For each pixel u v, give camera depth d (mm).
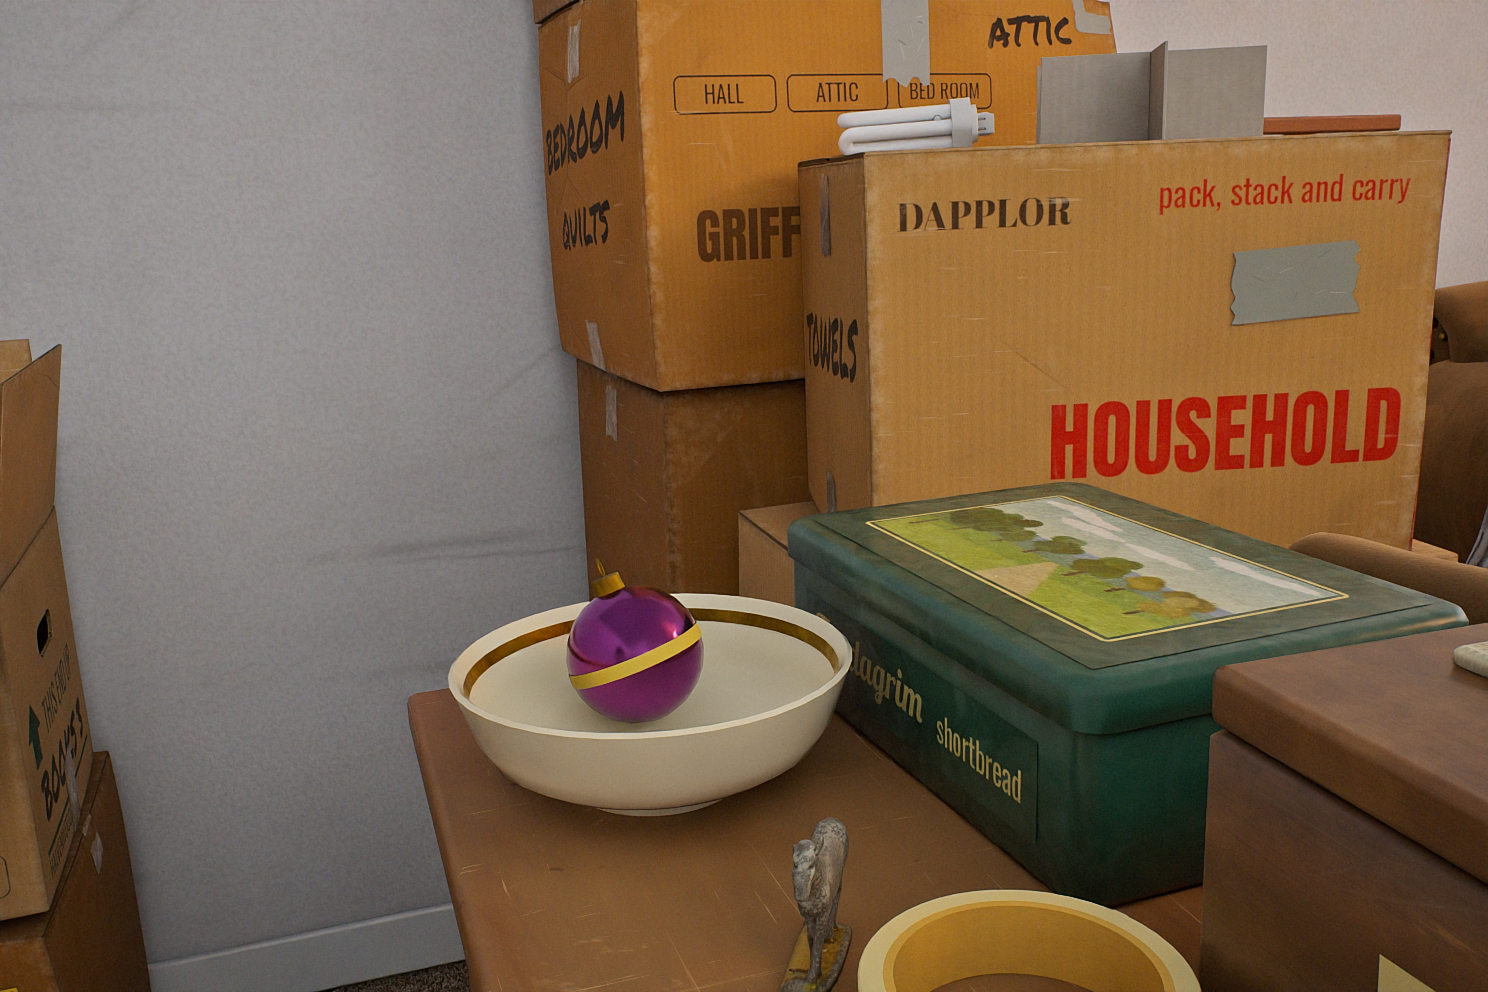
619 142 1213
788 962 427
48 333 1460
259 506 1572
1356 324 918
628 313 1258
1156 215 887
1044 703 442
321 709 1648
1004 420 911
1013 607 501
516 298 1622
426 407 1613
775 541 1110
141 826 1605
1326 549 671
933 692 522
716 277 1212
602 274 1310
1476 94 2045
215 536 1563
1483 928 279
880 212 871
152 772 1596
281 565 1595
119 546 1530
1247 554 558
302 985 1702
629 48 1166
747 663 617
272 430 1559
